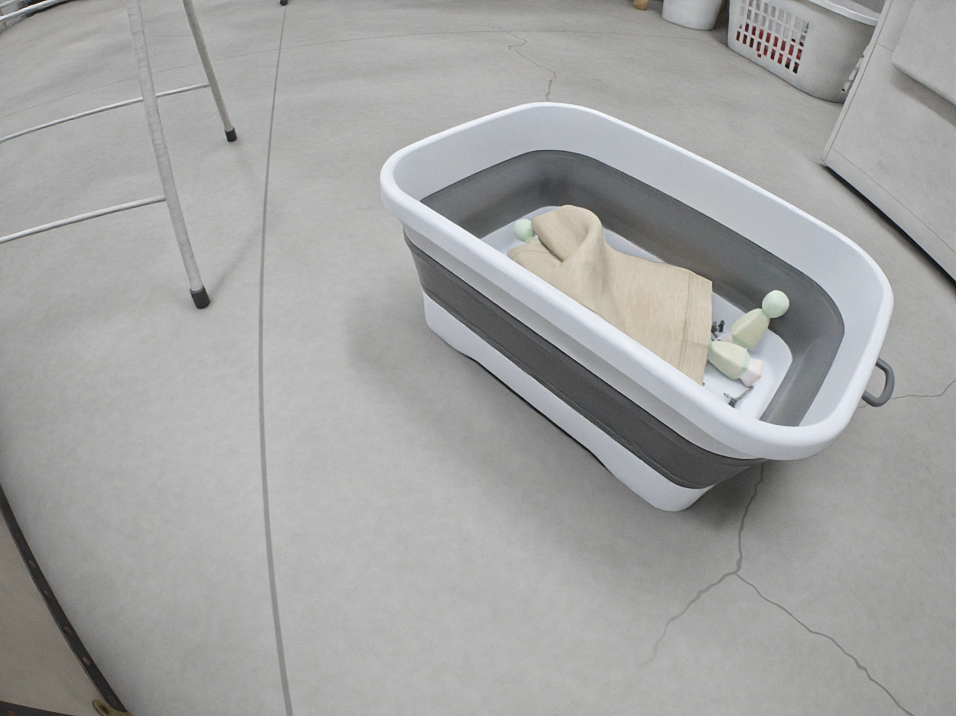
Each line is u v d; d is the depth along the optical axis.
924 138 0.629
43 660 0.231
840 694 0.302
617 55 1.197
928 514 0.400
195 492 0.396
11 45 1.655
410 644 0.333
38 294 0.545
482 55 1.121
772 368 0.490
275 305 0.542
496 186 0.532
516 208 0.569
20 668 0.201
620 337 0.298
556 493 0.415
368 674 0.317
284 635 0.330
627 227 0.555
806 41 1.098
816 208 0.753
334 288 0.562
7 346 0.487
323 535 0.382
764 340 0.491
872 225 0.740
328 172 0.728
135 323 0.518
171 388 0.464
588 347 0.314
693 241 0.503
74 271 0.575
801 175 0.829
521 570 0.372
